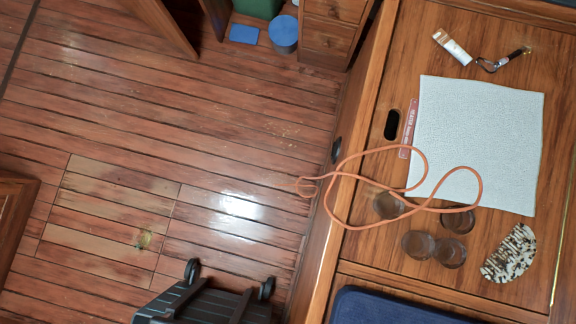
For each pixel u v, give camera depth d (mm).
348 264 643
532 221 651
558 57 696
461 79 686
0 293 1169
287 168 1222
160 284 1171
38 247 1193
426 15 711
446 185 657
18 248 1193
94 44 1295
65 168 1231
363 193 661
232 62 1280
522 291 633
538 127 671
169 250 1187
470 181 658
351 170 646
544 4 682
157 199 1212
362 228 641
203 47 1289
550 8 684
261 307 1036
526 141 667
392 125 1228
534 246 639
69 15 1313
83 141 1244
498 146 667
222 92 1264
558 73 691
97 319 1158
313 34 1036
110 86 1272
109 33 1301
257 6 1215
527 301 631
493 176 660
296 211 1201
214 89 1266
